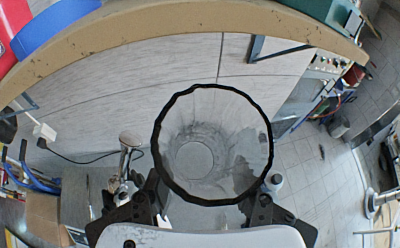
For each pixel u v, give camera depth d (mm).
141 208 71
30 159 439
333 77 582
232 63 284
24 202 797
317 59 464
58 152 448
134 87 288
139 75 265
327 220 958
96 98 282
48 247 605
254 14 57
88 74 220
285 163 1369
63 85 213
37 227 242
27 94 169
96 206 331
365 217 791
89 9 68
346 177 1201
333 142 1496
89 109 302
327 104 1308
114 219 65
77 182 362
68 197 326
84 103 279
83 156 511
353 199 1011
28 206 278
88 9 67
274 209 73
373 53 637
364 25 441
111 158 518
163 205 95
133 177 211
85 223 293
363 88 979
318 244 824
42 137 270
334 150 1428
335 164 1319
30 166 522
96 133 400
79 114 304
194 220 415
